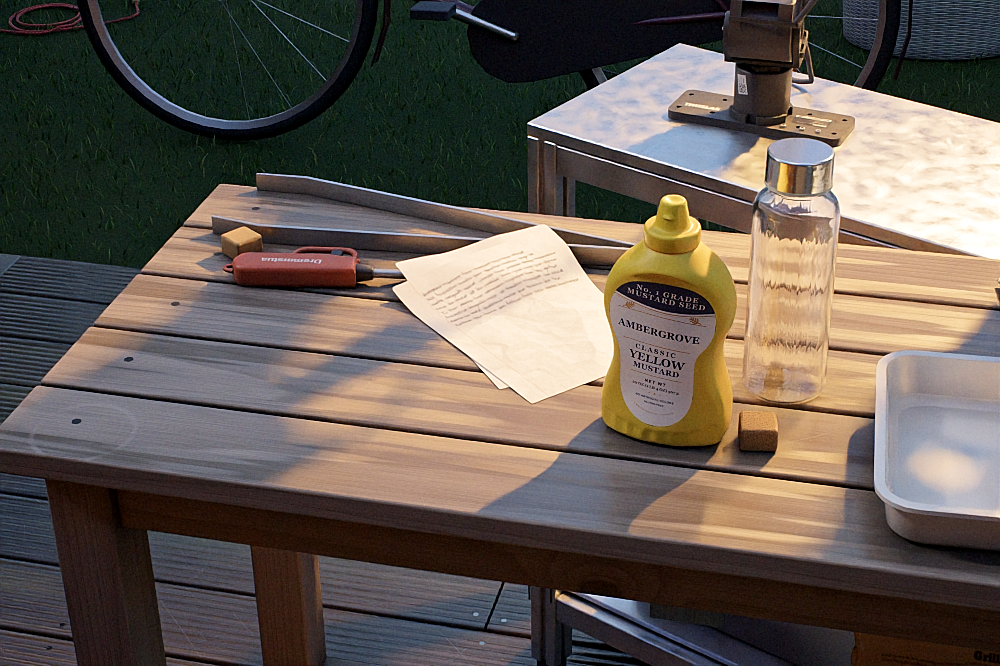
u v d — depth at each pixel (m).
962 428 1.314
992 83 4.125
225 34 4.442
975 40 4.238
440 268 1.522
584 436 1.319
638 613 2.215
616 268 1.259
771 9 1.848
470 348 1.432
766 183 1.284
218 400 1.371
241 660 2.375
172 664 2.370
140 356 1.432
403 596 2.491
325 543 1.335
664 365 1.271
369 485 1.267
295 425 1.338
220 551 2.589
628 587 1.284
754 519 1.224
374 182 3.679
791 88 2.031
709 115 1.940
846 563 1.179
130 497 1.361
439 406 1.359
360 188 1.663
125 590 1.403
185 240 1.614
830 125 1.911
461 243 1.571
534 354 1.422
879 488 1.185
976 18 4.205
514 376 1.393
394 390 1.380
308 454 1.303
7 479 2.763
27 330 3.174
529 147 1.969
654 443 1.309
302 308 1.498
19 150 3.875
